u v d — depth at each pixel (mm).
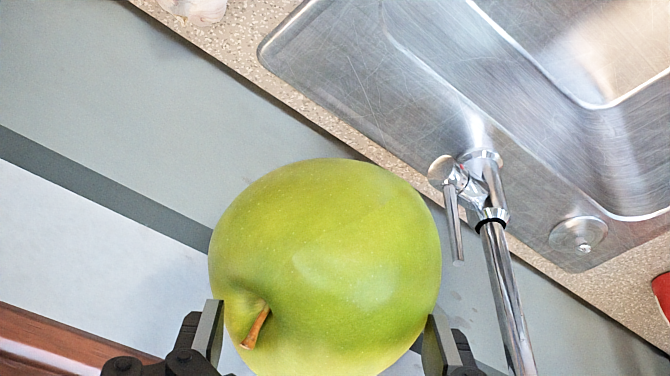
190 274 488
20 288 393
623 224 814
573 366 846
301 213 243
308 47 608
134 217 478
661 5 792
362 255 239
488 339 734
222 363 468
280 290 238
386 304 244
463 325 713
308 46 608
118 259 451
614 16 801
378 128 685
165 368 224
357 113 669
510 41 821
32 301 394
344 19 588
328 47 609
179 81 588
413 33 643
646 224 815
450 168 648
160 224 491
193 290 482
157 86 565
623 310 965
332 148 708
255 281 244
